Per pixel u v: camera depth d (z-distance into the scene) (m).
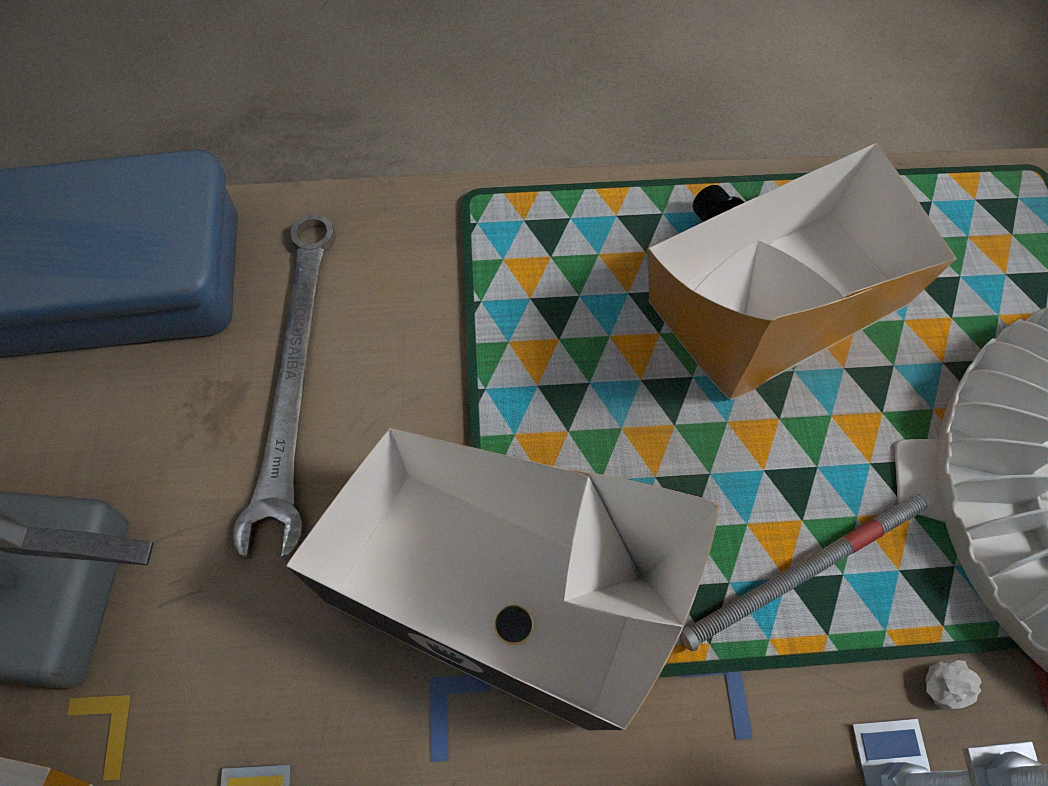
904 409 0.452
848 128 1.697
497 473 0.378
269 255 0.505
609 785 0.370
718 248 0.472
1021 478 0.392
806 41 1.818
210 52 1.804
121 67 1.784
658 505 0.338
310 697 0.387
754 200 0.445
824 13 1.862
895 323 0.477
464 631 0.394
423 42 1.815
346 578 0.404
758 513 0.424
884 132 1.692
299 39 1.821
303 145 1.675
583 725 0.363
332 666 0.394
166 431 0.451
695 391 0.457
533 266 0.496
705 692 0.388
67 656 0.369
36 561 0.381
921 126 1.701
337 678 0.391
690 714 0.384
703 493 0.430
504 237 0.506
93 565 0.387
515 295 0.486
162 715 0.383
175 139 1.685
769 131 1.692
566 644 0.392
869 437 0.444
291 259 0.504
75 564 0.381
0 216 0.452
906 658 0.395
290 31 1.834
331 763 0.374
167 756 0.375
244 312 0.486
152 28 1.842
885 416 0.450
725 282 0.405
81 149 1.674
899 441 0.440
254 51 1.804
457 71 1.773
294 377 0.460
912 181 0.527
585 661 0.389
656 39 1.819
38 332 0.450
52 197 0.458
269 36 1.827
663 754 0.376
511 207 0.517
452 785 0.370
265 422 0.453
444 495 0.426
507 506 0.405
